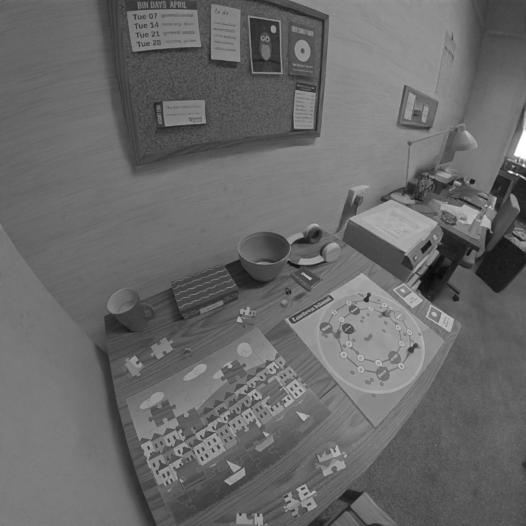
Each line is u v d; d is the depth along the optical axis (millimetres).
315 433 340
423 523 434
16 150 270
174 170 502
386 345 480
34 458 165
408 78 805
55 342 385
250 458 305
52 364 337
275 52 450
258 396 401
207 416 365
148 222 532
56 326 418
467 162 1826
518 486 384
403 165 1223
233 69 430
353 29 520
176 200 548
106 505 224
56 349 377
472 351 1054
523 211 2638
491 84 1268
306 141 687
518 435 576
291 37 443
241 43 400
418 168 1414
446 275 999
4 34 152
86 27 233
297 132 629
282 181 725
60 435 246
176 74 374
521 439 552
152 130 414
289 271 709
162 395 392
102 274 520
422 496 528
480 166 1716
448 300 1421
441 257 1421
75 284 482
